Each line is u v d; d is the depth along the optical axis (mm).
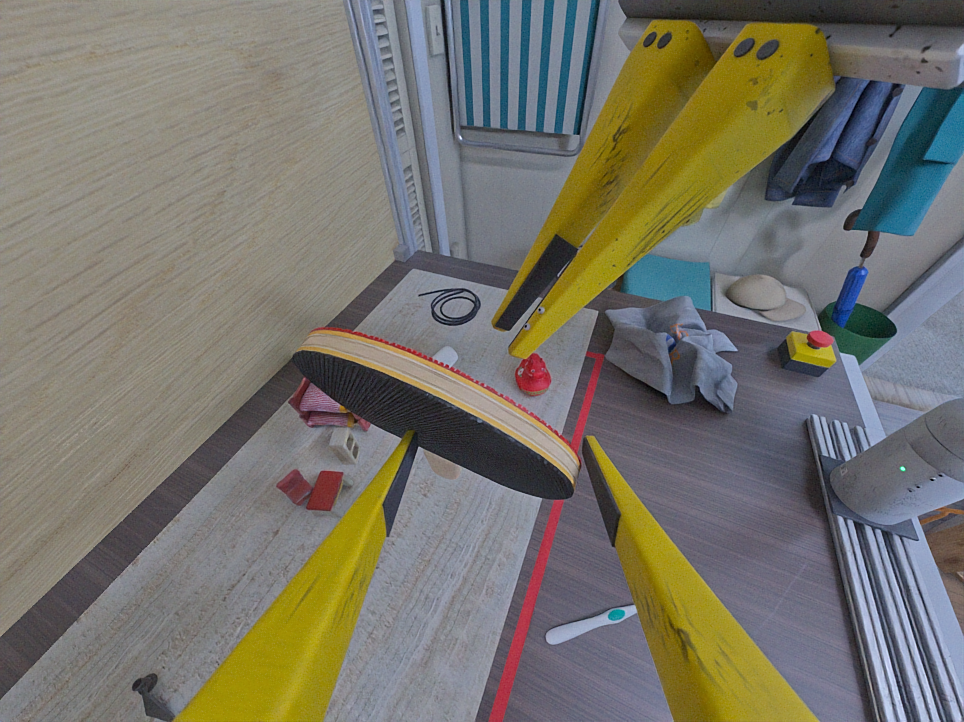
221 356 661
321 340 129
